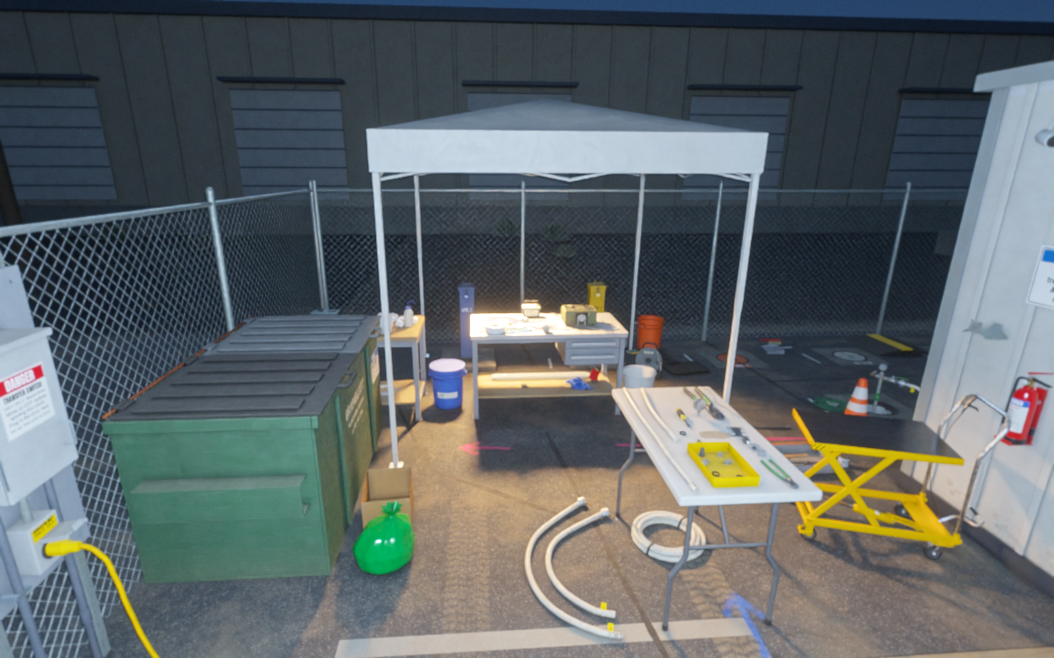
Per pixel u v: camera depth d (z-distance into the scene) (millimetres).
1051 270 2676
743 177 3598
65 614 2584
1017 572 2872
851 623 2552
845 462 3886
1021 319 2841
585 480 3714
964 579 2830
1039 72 2659
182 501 2429
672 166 3370
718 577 2836
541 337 4412
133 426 2381
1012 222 2880
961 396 3201
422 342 4944
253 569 2678
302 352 3232
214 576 2673
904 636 2482
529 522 3271
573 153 3304
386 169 3253
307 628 2511
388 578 2819
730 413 2898
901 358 6153
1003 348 2941
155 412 2416
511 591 2736
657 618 2576
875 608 2640
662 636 2476
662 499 3504
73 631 2489
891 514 3180
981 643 2447
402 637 2465
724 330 6719
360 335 3563
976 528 3104
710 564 2929
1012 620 2573
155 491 2408
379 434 4126
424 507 3411
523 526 3234
